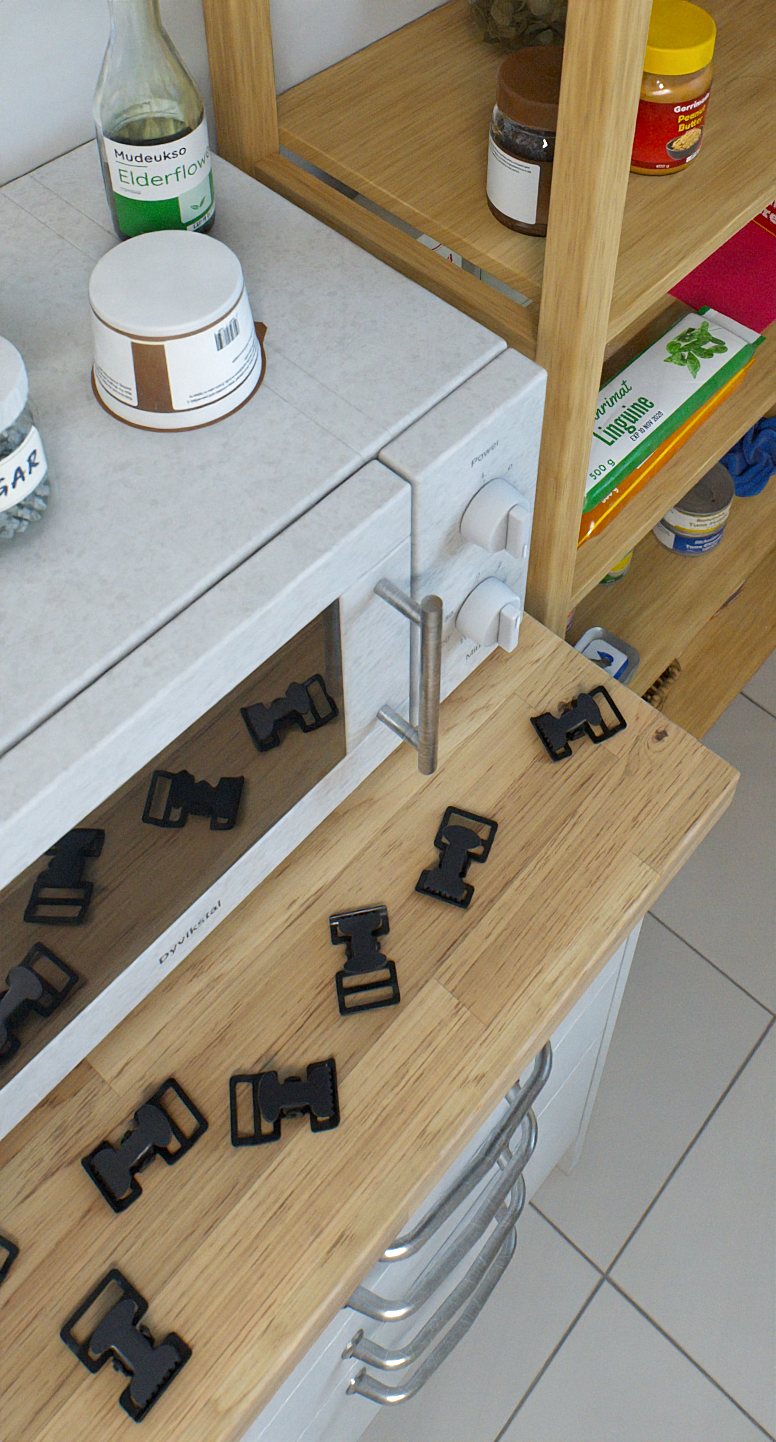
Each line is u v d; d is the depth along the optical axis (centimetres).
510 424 80.3
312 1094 75.6
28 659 64.6
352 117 107.1
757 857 181.4
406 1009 80.0
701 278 143.0
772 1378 141.4
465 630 87.5
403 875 85.7
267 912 83.4
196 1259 70.6
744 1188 153.6
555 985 81.7
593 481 115.1
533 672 96.8
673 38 98.3
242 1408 66.4
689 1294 146.1
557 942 83.5
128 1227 71.3
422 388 79.0
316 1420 103.8
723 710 184.2
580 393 93.6
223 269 74.7
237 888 80.8
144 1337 67.2
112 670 64.7
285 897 84.1
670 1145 156.2
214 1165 73.6
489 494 80.8
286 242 87.1
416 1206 75.4
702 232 100.4
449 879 84.8
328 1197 73.0
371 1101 76.4
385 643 81.0
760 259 145.9
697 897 176.9
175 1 98.3
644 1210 151.3
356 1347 99.7
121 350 72.4
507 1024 79.9
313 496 72.9
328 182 122.5
